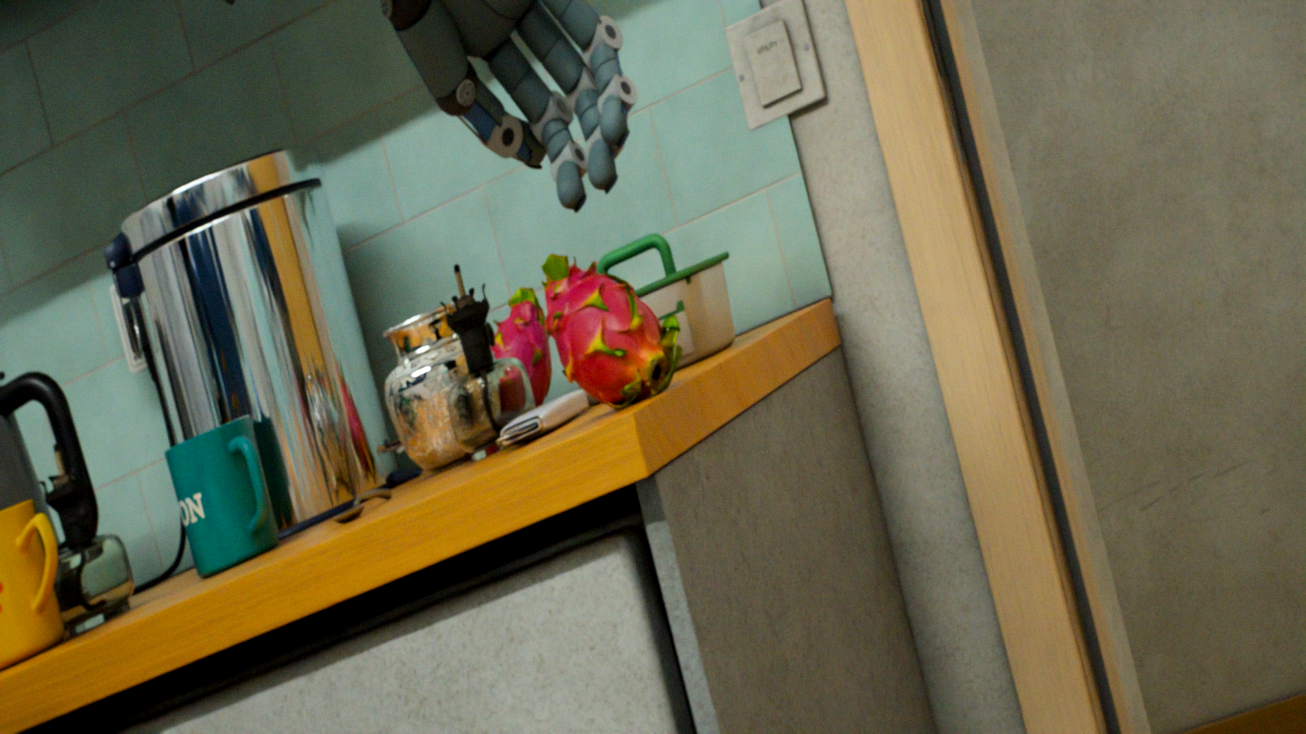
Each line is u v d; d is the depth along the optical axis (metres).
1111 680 2.083
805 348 1.948
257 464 1.825
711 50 2.096
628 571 1.534
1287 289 3.607
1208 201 3.635
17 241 2.383
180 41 2.289
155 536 2.363
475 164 2.191
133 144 2.321
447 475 1.809
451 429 1.910
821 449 1.928
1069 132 3.700
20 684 1.685
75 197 2.352
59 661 1.670
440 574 1.790
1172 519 3.710
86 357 2.369
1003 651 2.068
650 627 1.540
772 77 2.072
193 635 1.627
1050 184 3.720
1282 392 3.627
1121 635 2.245
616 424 1.496
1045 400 2.095
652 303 1.890
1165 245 3.666
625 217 2.143
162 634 1.636
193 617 1.626
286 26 2.246
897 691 1.983
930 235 2.038
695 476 1.590
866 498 2.036
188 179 2.303
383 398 2.253
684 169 2.117
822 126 2.074
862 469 2.047
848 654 1.860
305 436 2.014
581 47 1.696
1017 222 2.223
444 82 1.686
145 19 2.300
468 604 1.578
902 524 2.088
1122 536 3.741
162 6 2.292
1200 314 3.659
